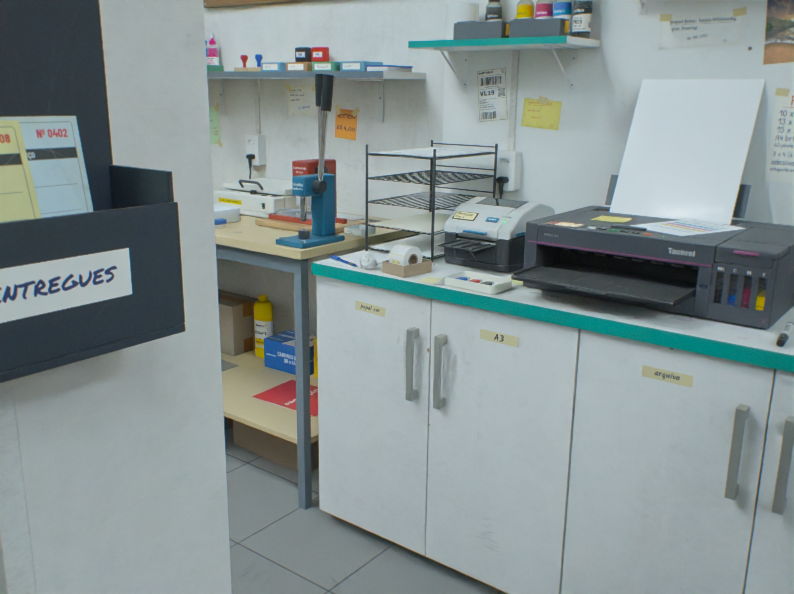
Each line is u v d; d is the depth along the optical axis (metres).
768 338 1.467
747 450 1.467
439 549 1.995
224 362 2.935
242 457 2.662
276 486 2.471
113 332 0.492
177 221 0.516
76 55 0.517
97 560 0.601
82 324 0.474
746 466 1.474
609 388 1.615
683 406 1.526
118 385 0.589
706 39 1.917
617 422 1.619
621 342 1.579
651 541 1.626
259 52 2.883
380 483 2.079
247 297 3.100
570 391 1.673
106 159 0.546
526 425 1.759
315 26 2.695
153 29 0.563
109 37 0.537
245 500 2.385
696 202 1.881
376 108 2.603
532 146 2.259
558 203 2.243
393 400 1.992
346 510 2.182
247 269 3.163
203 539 0.685
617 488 1.649
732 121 1.875
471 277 1.879
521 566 1.845
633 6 2.009
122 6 0.541
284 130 2.883
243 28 2.909
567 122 2.179
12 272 0.434
